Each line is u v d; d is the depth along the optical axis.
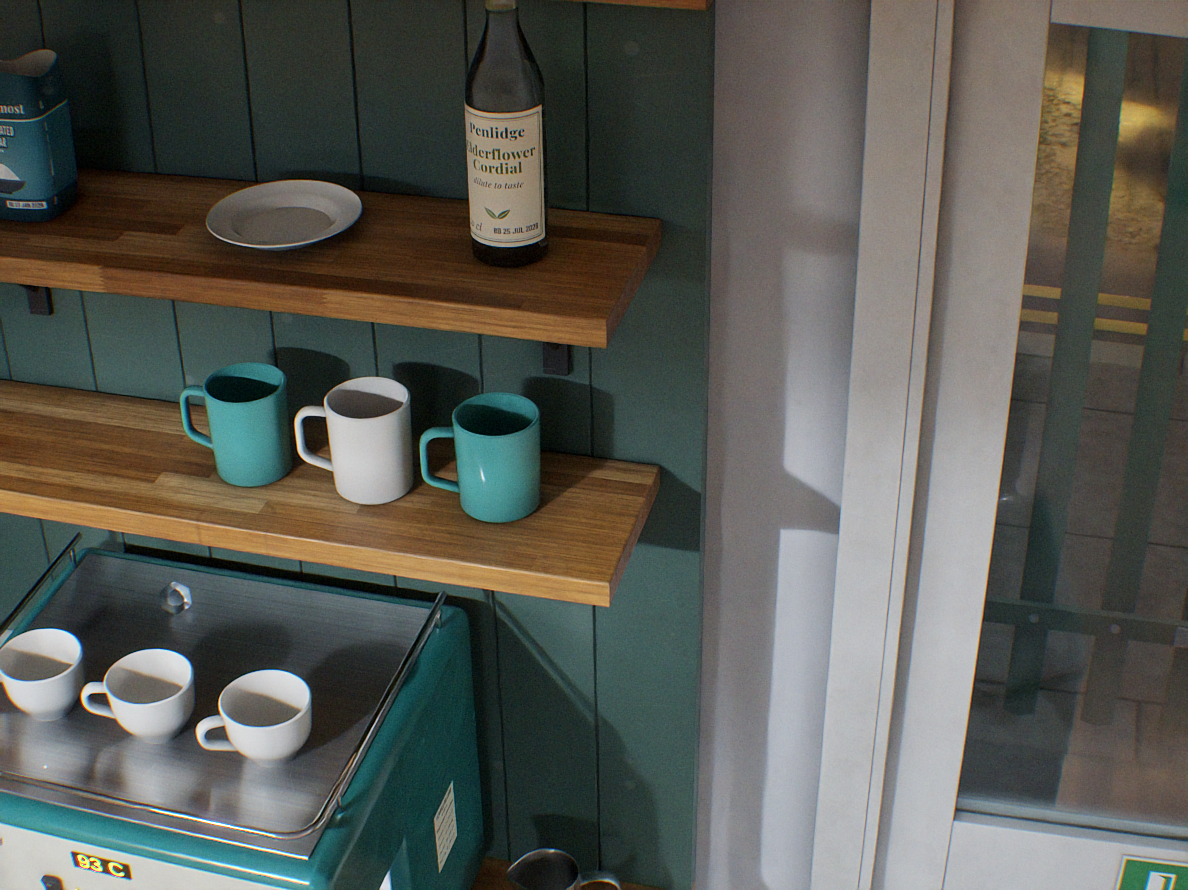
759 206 1.734
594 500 1.707
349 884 1.593
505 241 1.522
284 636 1.822
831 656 1.935
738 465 1.892
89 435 1.815
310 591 1.887
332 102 1.644
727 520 1.931
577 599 1.614
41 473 1.755
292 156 1.685
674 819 2.002
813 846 2.089
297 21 1.610
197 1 1.623
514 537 1.657
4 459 1.778
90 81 1.696
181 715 1.661
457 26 1.574
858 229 1.722
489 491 1.654
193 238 1.602
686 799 1.982
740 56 1.660
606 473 1.746
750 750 2.091
